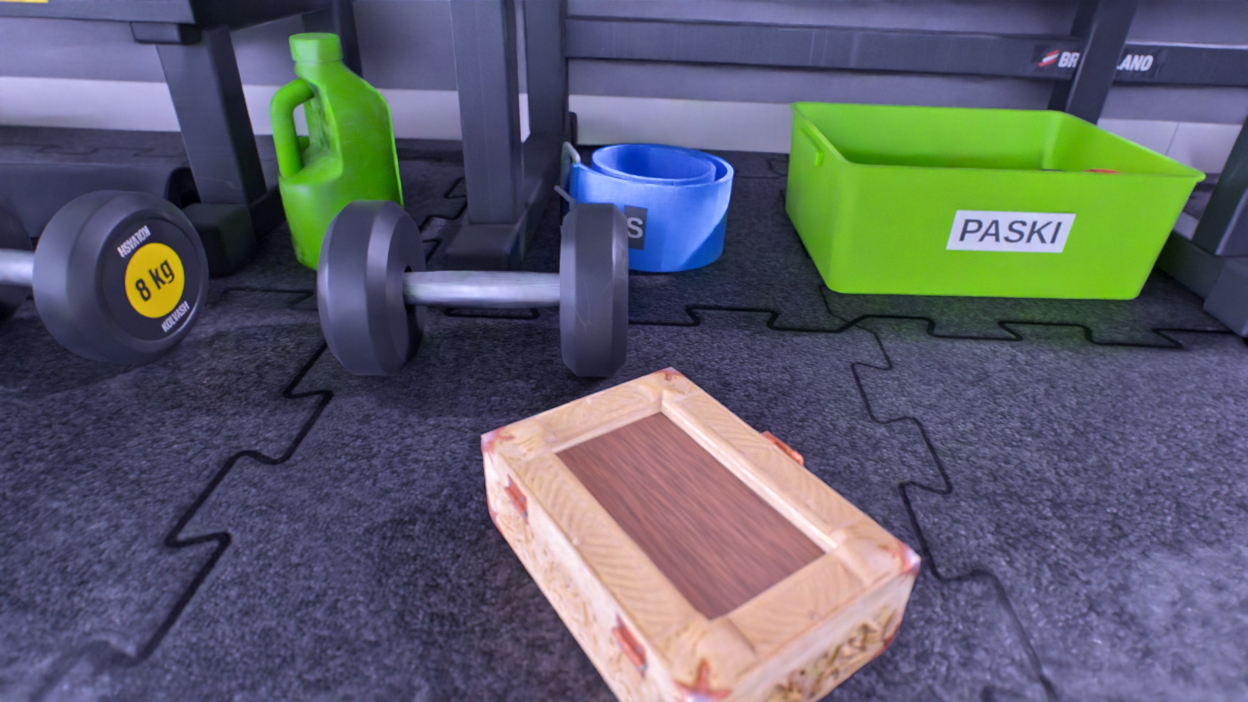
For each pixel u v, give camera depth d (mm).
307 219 771
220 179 806
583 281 550
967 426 594
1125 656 408
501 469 436
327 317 546
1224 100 1227
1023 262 780
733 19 1189
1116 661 405
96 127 1308
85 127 1308
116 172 828
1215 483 541
